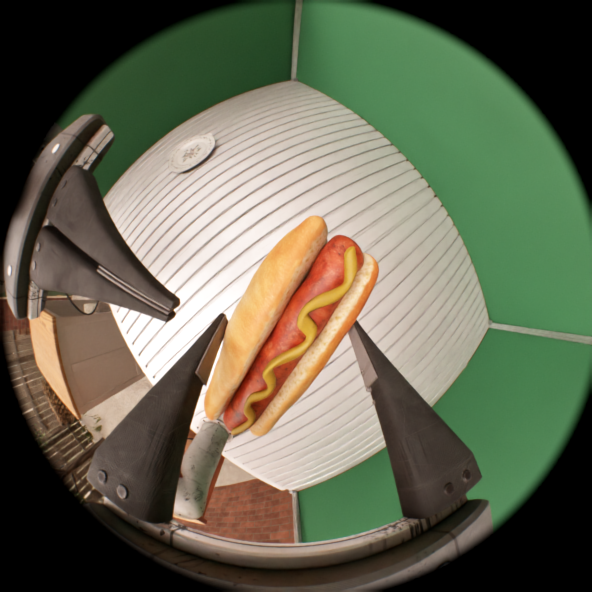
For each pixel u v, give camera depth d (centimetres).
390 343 42.9
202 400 38.7
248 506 78.4
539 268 17.1
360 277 8.0
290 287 7.3
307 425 41.5
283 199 39.8
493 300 42.4
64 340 26.3
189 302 38.2
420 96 18.1
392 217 42.4
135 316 36.4
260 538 39.1
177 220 37.5
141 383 107.4
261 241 39.6
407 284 43.0
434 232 43.9
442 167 33.7
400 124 32.7
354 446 43.4
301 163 40.0
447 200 41.3
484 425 22.3
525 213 15.6
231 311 39.3
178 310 38.9
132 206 35.1
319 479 42.4
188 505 10.5
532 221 14.3
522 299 27.4
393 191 42.4
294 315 7.6
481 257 40.6
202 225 38.1
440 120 20.7
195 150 36.0
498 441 14.0
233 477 116.2
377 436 43.6
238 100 36.9
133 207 35.1
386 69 15.6
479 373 38.5
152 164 35.0
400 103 25.2
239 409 8.1
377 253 42.1
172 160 34.7
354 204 41.4
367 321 42.1
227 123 37.3
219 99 34.4
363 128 41.5
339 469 42.9
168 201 36.7
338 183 40.9
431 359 44.5
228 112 37.0
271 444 40.6
